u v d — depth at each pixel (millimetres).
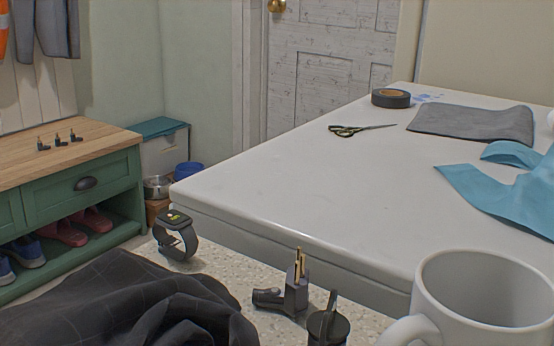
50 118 2155
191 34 2422
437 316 275
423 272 311
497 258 322
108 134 2063
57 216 1864
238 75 2324
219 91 2436
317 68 2222
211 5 2300
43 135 2032
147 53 2503
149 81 2559
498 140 759
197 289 407
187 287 405
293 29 2228
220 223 564
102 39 2276
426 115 842
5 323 352
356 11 2045
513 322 325
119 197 2253
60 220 2168
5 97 1970
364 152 706
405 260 466
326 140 745
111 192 2032
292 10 2201
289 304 399
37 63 2043
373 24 2017
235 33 2258
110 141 1994
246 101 2351
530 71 1006
